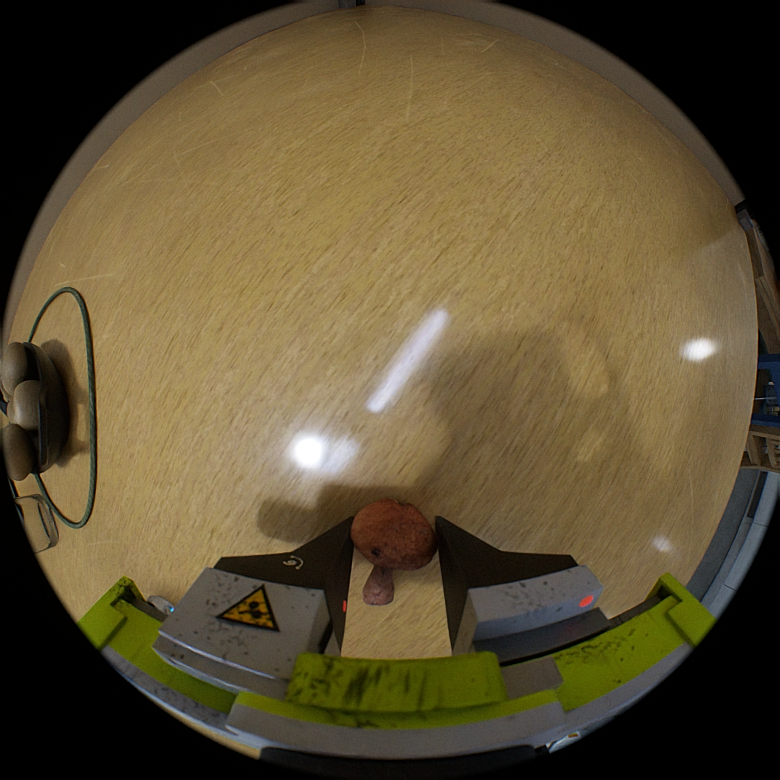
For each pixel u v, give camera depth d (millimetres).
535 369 128
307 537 122
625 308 132
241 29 132
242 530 121
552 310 131
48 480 117
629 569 120
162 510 121
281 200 134
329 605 60
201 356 127
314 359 128
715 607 621
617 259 134
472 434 126
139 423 124
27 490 114
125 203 137
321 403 126
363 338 129
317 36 161
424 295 130
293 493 123
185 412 125
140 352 127
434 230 133
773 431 351
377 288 130
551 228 135
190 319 129
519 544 122
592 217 136
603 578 120
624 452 126
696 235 140
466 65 151
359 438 125
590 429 126
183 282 131
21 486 113
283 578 62
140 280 131
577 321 130
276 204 134
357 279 131
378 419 126
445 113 142
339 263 131
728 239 145
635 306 132
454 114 142
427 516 123
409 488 124
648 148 149
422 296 130
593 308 131
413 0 158
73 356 127
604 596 118
